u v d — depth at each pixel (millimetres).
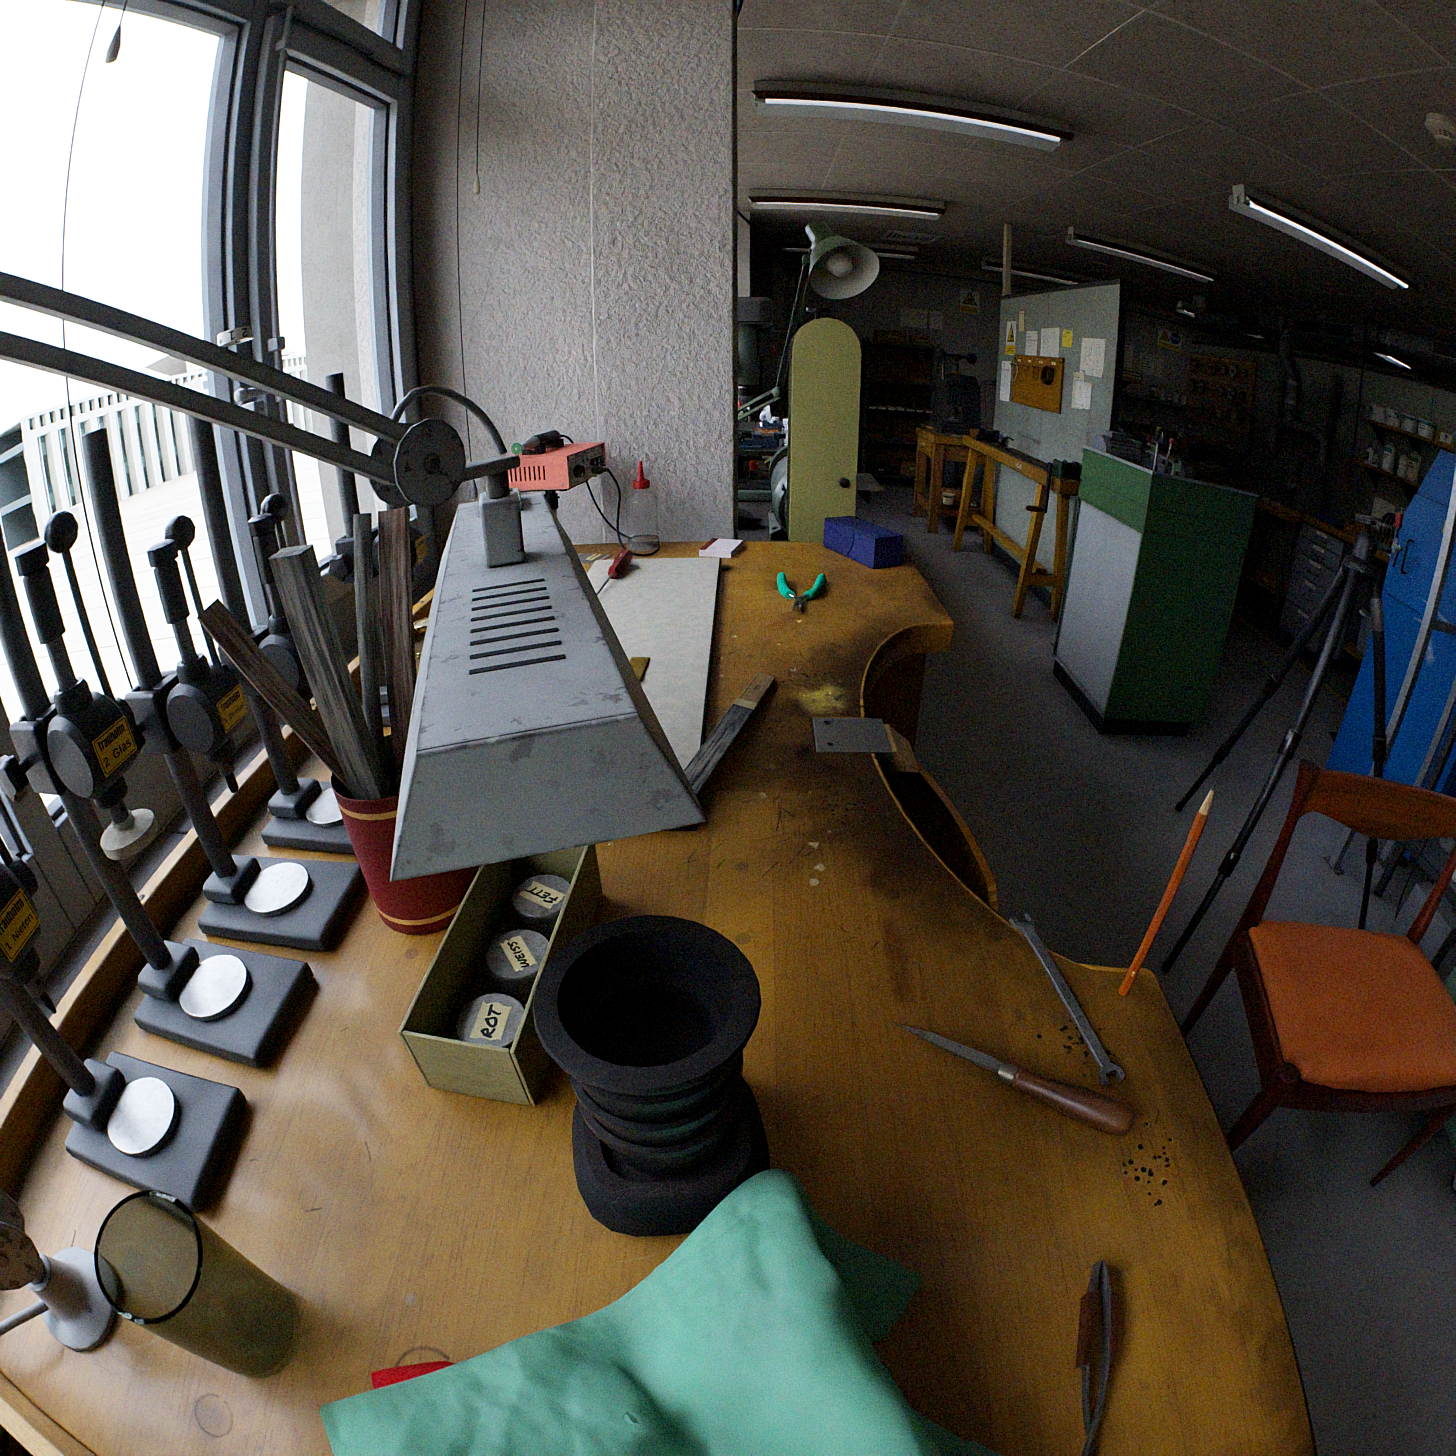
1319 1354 677
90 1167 261
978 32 1204
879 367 6781
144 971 371
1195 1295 238
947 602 3983
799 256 6165
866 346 6386
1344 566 1276
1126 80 1253
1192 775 2434
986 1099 365
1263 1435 155
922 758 2539
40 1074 283
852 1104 368
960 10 1087
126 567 334
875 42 1388
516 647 293
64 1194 237
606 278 1155
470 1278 271
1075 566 2868
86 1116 265
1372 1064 808
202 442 393
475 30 849
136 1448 124
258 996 391
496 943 433
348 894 488
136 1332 186
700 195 1062
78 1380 139
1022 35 1159
